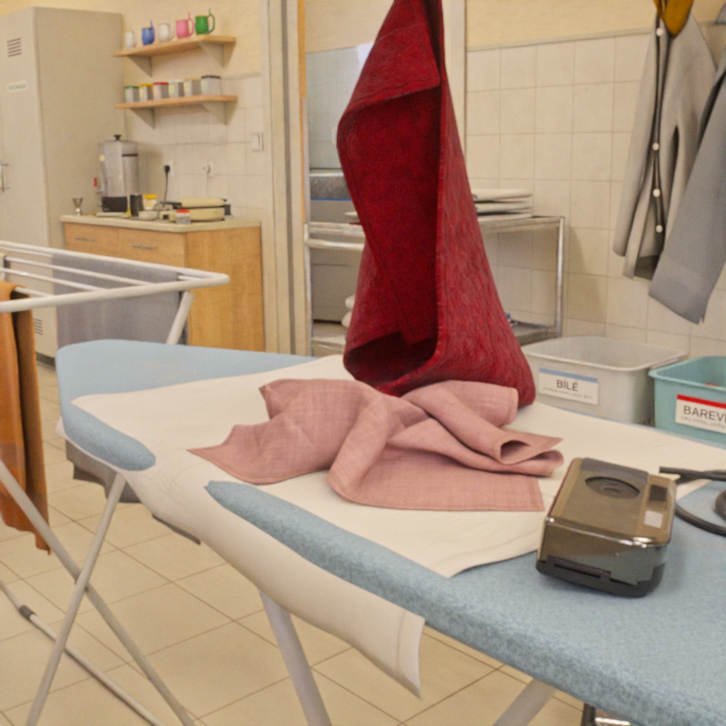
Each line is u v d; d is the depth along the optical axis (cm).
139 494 75.6
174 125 470.6
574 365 266.1
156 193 493.3
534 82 306.1
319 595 60.6
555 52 298.3
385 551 58.2
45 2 557.5
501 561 56.5
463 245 82.3
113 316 165.1
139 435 82.1
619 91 283.5
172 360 113.2
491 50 317.0
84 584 137.0
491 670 210.2
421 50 80.7
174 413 89.5
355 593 58.2
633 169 263.5
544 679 48.0
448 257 80.0
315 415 70.8
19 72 482.2
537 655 47.9
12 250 198.9
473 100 326.2
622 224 273.6
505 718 79.8
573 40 292.6
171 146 475.6
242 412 89.2
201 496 70.2
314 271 639.5
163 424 83.7
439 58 84.6
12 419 145.6
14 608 240.9
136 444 80.3
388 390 81.1
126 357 115.2
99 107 493.7
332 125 836.9
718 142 240.5
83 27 480.8
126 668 212.3
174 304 151.1
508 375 83.7
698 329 276.3
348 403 72.5
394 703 197.9
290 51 410.7
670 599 51.3
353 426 72.7
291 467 70.2
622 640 47.0
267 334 438.0
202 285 142.3
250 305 430.3
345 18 804.3
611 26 282.0
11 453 147.1
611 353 295.2
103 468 179.6
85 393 97.8
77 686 204.8
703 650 45.9
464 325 79.8
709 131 243.0
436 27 83.2
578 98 294.7
